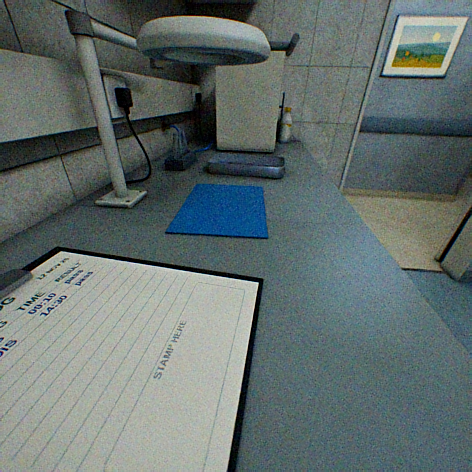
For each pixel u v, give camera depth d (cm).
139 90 63.5
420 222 245.4
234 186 60.5
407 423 17.2
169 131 97.2
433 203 293.0
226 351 21.3
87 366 19.8
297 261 34.0
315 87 116.8
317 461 15.2
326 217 46.9
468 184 366.6
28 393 17.9
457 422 17.3
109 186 59.1
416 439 16.4
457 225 169.4
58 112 39.1
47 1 40.3
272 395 18.6
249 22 106.8
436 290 156.9
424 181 289.6
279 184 64.1
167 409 17.2
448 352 22.2
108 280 28.9
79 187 50.9
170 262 32.9
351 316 25.6
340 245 38.0
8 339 21.7
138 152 74.1
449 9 210.4
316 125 125.5
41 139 41.3
